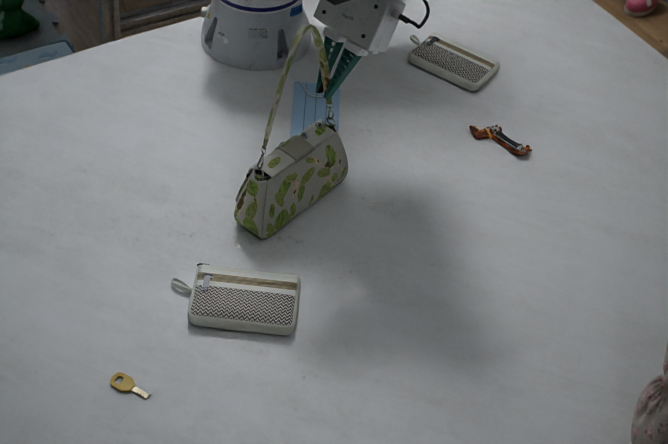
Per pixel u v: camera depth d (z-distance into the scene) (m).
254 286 1.346
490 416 1.251
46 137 1.559
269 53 1.705
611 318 1.384
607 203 1.555
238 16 1.671
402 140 1.621
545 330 1.360
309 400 1.248
